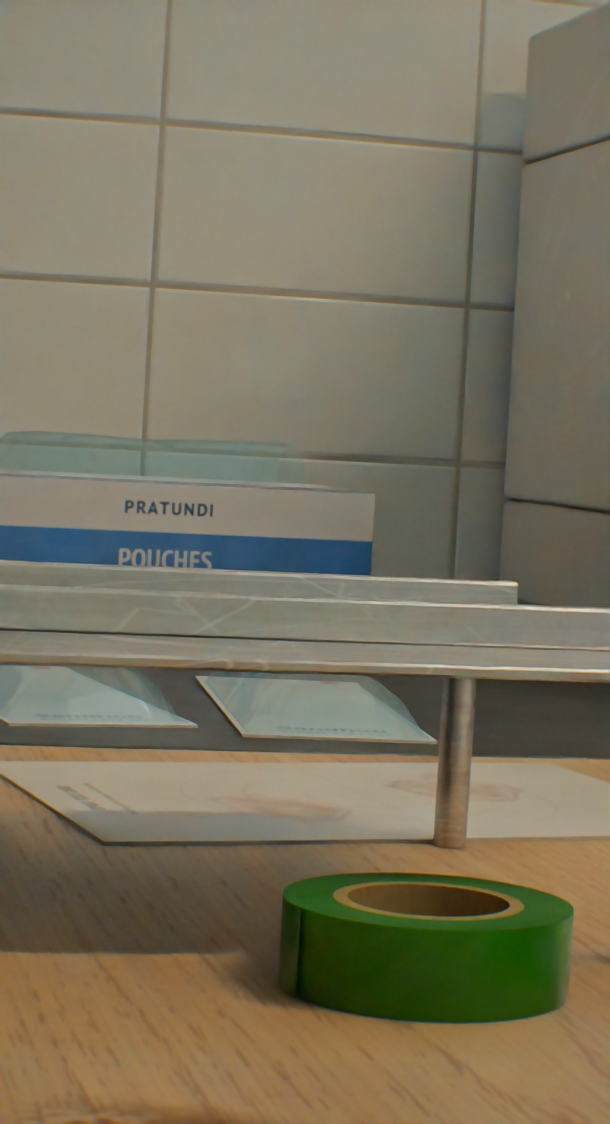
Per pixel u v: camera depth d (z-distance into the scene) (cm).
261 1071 43.6
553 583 138.5
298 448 148.9
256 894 60.4
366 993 48.2
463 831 68.8
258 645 53.6
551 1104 42.3
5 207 143.8
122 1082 42.3
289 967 49.8
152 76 145.3
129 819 69.9
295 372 148.5
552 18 150.7
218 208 146.7
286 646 53.7
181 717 95.7
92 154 144.8
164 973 51.0
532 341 144.0
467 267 150.6
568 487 136.6
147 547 124.6
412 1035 46.9
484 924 48.7
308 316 148.5
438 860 66.7
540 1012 49.0
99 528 124.0
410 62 148.9
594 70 134.7
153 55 145.2
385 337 149.7
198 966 51.9
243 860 65.0
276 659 50.8
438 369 150.6
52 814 70.6
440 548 151.3
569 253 137.9
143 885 60.7
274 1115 40.8
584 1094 43.1
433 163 149.6
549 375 140.7
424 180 149.6
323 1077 43.4
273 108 147.1
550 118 142.2
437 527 151.2
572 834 71.5
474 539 151.8
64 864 62.8
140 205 145.7
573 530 135.4
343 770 82.5
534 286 144.1
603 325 131.9
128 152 145.3
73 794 73.9
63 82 144.1
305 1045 45.6
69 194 144.6
